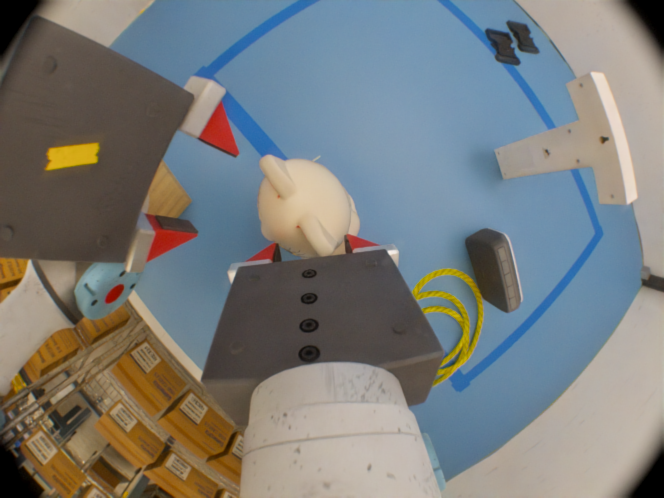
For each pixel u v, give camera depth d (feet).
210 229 1.187
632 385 0.824
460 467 1.465
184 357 1.315
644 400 0.648
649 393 0.640
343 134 1.116
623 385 0.902
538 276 1.211
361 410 0.197
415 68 1.054
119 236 0.314
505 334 1.265
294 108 1.097
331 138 1.120
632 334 1.091
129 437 2.112
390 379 0.259
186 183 1.152
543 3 0.754
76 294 0.526
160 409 3.169
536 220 1.162
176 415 3.172
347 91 1.082
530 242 1.182
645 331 0.973
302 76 1.070
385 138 1.117
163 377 3.432
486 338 1.267
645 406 0.611
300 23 1.015
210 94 0.327
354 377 0.235
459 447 1.416
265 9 0.994
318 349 0.299
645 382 0.727
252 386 0.263
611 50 0.579
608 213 1.140
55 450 1.042
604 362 1.200
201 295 1.240
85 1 0.516
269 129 1.114
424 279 1.184
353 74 1.067
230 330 0.334
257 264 0.491
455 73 1.051
